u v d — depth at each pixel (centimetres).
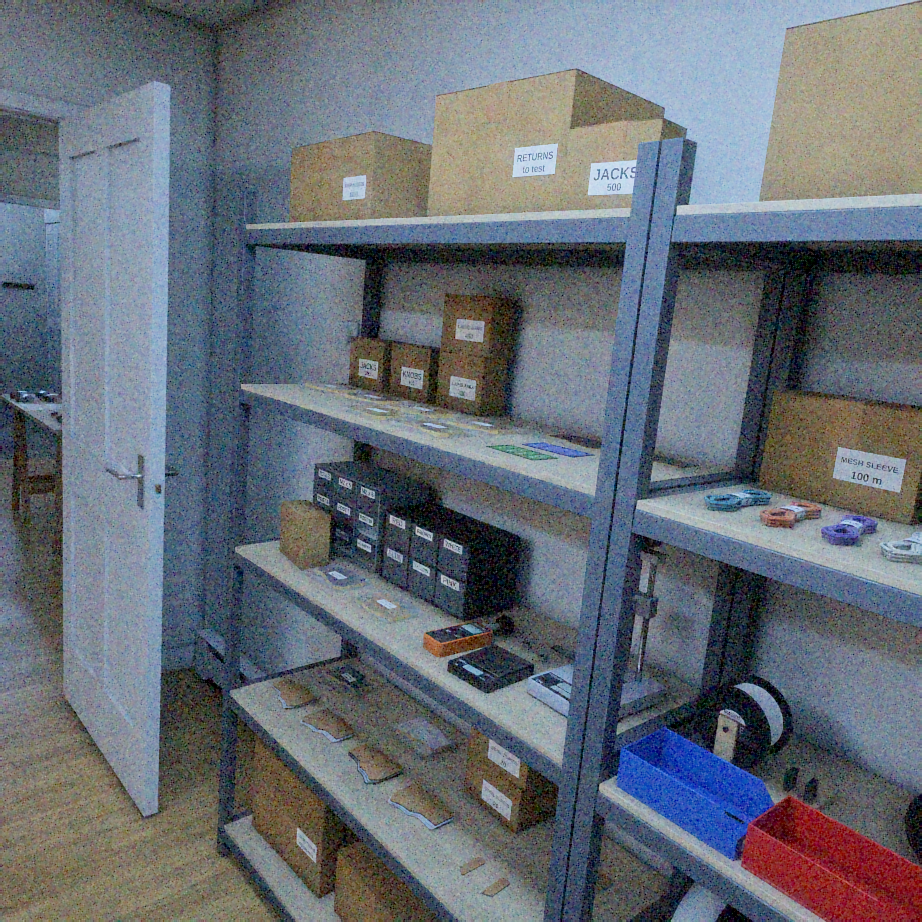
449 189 139.4
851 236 81.7
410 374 190.4
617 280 154.4
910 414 103.3
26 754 255.4
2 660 314.6
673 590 148.6
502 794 163.1
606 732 110.9
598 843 115.4
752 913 94.8
